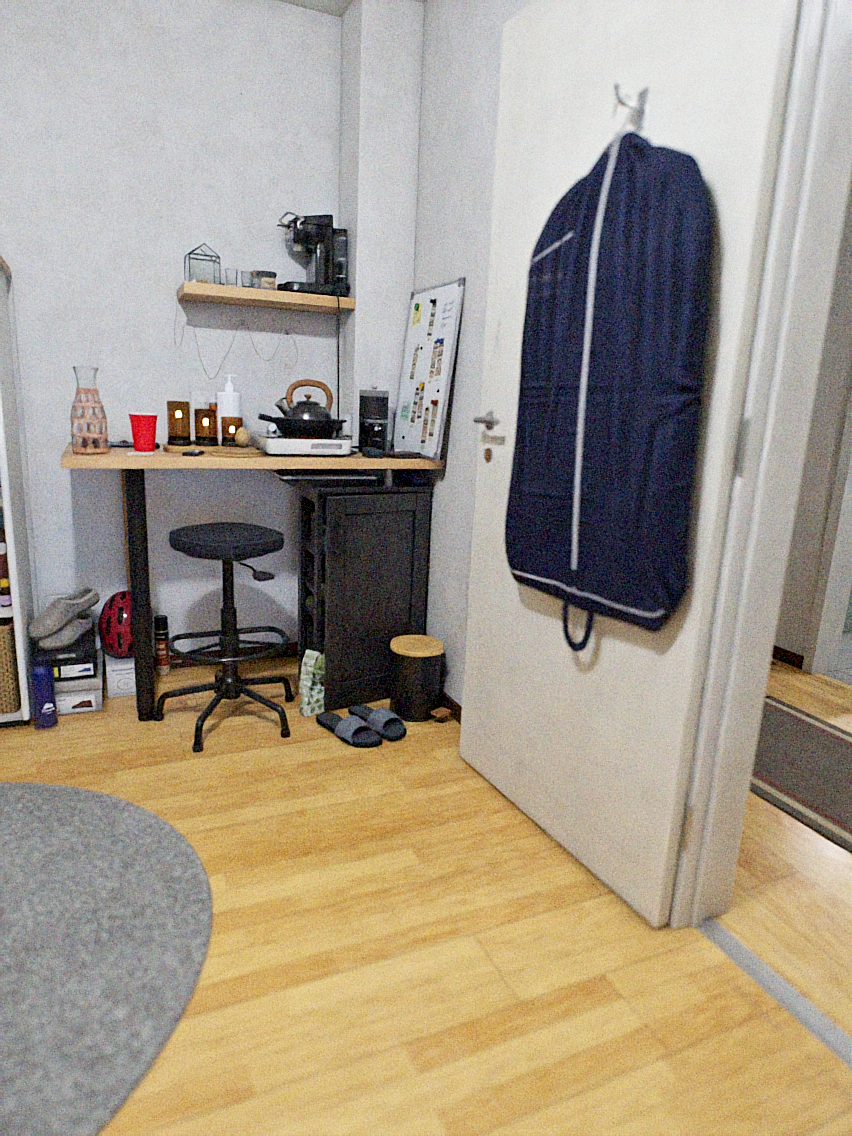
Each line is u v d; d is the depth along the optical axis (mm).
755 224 1217
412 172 2583
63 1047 1202
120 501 2661
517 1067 1212
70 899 1551
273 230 2661
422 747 2316
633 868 1589
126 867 1664
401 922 1538
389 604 2596
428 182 2519
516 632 1930
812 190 1220
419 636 2593
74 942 1430
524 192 1766
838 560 3024
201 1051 1216
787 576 3232
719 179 1270
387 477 2539
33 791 1953
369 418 2565
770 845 1870
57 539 2604
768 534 1385
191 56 2430
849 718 2683
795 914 1614
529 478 1670
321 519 2458
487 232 2162
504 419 1911
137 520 2249
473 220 2237
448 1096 1156
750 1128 1125
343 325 2752
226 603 2348
